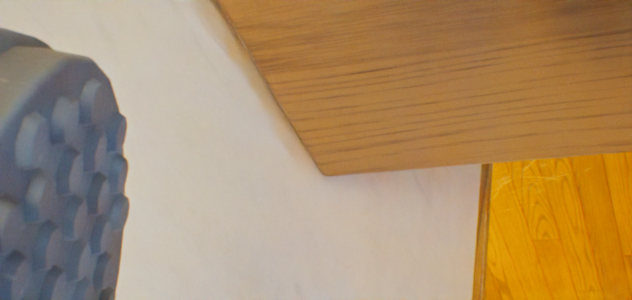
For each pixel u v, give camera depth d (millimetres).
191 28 343
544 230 1771
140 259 297
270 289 387
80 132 53
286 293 401
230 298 352
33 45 52
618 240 1753
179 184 325
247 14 333
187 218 328
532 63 327
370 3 317
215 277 343
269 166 397
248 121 382
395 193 568
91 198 58
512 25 313
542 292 1972
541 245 1817
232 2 329
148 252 302
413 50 332
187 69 338
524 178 1642
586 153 363
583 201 1668
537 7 304
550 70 328
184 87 334
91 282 61
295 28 334
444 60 334
